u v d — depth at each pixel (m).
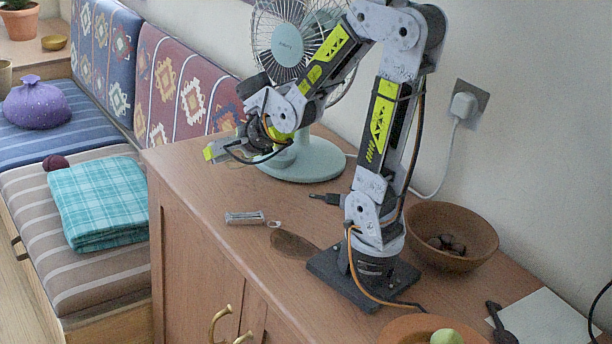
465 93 0.908
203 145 1.184
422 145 1.040
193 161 1.129
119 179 1.667
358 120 1.180
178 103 1.588
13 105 2.053
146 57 1.707
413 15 0.583
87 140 2.036
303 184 1.077
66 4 2.848
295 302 0.823
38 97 2.027
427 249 0.846
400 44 0.609
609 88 0.678
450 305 0.830
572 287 0.838
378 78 0.657
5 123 2.122
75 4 2.202
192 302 1.217
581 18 0.676
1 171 1.904
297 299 0.828
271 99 0.815
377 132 0.695
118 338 1.568
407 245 0.941
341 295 0.838
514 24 0.776
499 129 0.872
